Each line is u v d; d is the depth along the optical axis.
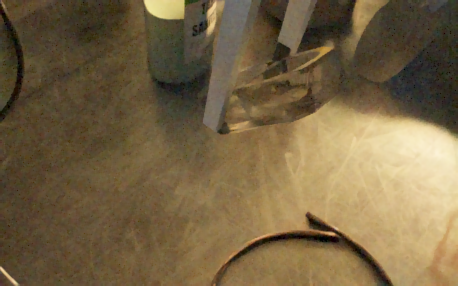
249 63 0.695
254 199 0.563
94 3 0.646
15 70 0.617
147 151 0.599
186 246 0.526
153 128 0.620
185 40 0.624
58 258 0.514
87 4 0.640
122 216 0.545
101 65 0.684
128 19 0.695
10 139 0.603
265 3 0.755
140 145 0.604
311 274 0.511
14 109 0.632
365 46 0.705
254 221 0.546
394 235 0.541
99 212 0.547
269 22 0.749
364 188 0.576
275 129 0.625
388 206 0.563
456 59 0.712
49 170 0.578
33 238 0.526
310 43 0.724
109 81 0.666
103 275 0.504
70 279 0.501
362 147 0.612
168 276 0.506
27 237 0.527
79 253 0.518
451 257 0.527
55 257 0.514
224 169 0.586
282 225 0.544
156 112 0.636
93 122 0.623
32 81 0.640
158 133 0.616
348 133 0.625
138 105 0.642
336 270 0.515
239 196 0.565
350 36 0.735
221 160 0.594
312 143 0.613
